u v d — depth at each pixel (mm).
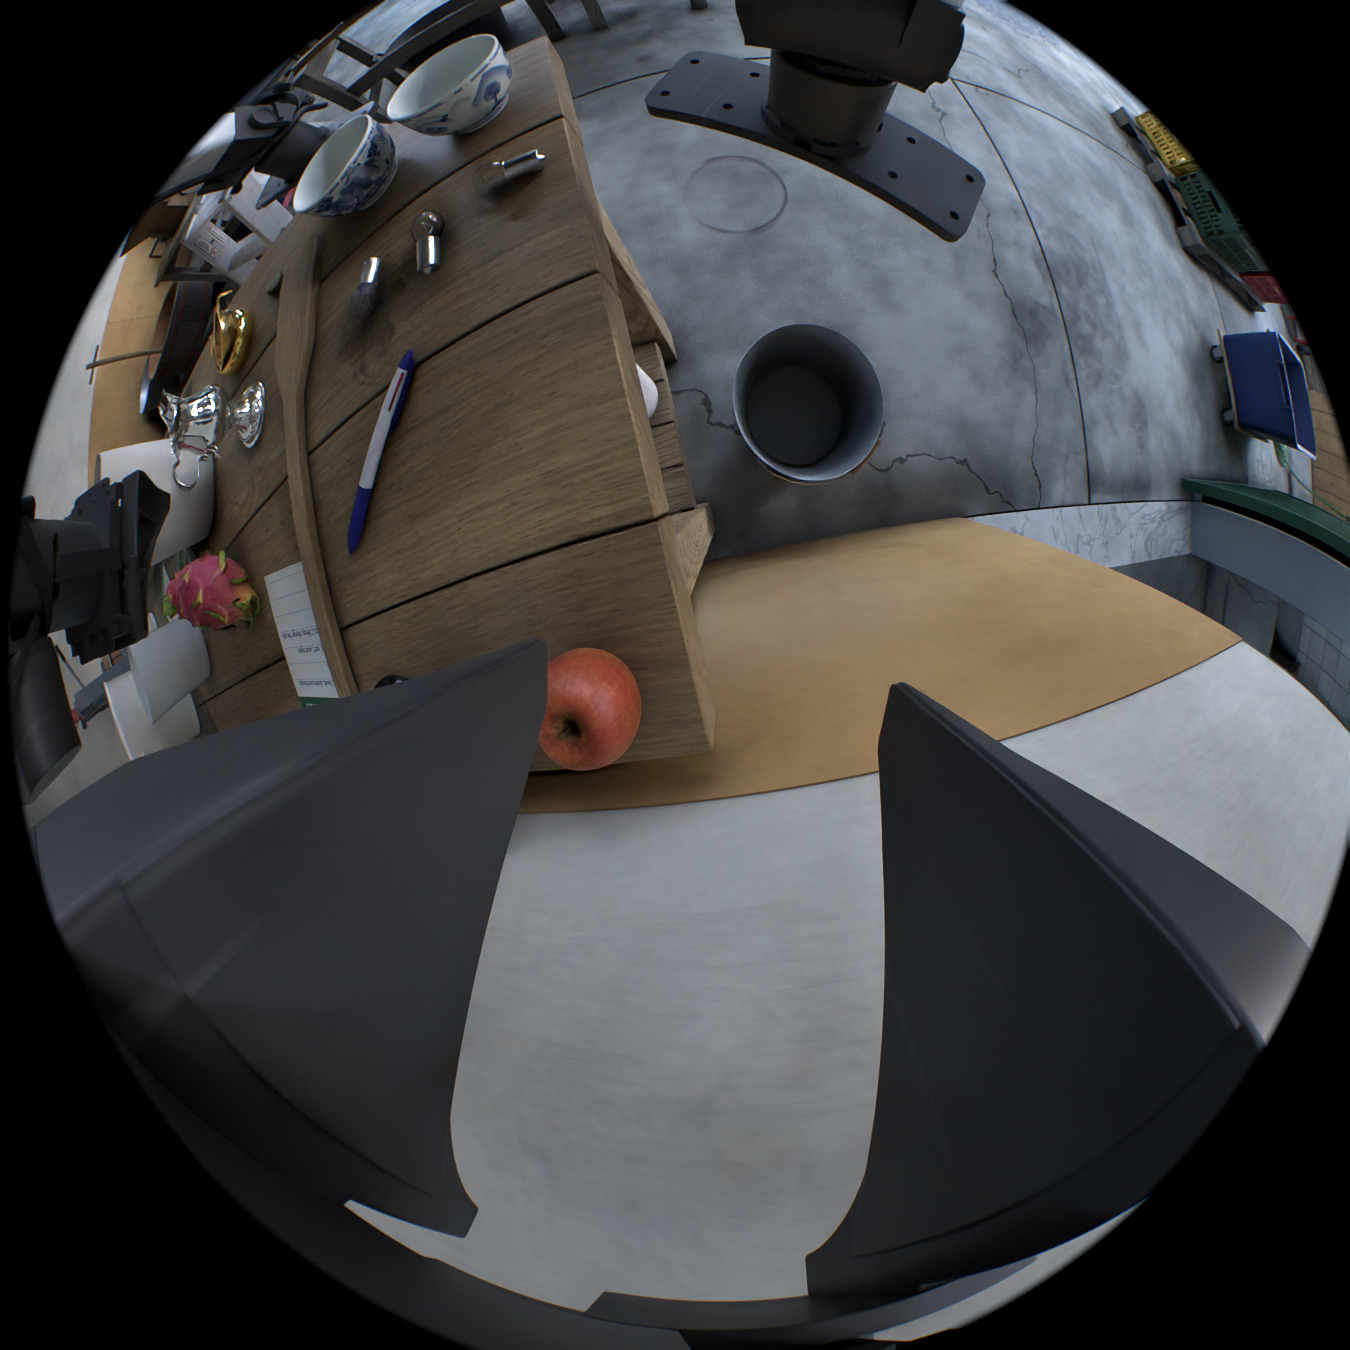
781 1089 108
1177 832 107
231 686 355
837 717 327
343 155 87
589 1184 76
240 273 369
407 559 241
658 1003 156
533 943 196
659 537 222
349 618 265
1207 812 98
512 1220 54
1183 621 244
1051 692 259
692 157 648
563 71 113
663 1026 144
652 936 192
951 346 776
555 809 305
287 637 283
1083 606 356
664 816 277
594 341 185
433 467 217
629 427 201
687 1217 62
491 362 191
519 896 231
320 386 197
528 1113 105
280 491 231
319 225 136
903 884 51
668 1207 67
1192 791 116
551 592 239
